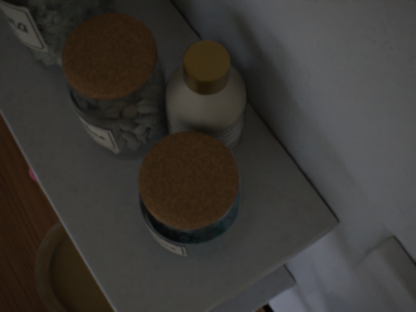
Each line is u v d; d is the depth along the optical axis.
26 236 1.168
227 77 0.386
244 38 0.444
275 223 0.480
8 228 1.174
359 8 0.279
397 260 0.387
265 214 0.483
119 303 0.461
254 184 0.492
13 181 1.209
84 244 0.478
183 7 0.538
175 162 0.395
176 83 0.410
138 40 0.405
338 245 0.522
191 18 0.535
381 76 0.297
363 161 0.375
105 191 0.493
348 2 0.284
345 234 0.488
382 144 0.338
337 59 0.330
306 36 0.348
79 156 0.504
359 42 0.297
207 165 0.393
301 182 0.491
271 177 0.494
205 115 0.405
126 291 0.464
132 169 0.499
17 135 0.512
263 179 0.493
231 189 0.389
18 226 1.175
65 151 0.506
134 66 0.398
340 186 0.437
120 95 0.398
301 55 0.370
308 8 0.326
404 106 0.292
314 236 0.476
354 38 0.299
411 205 0.347
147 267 0.470
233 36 0.463
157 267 0.470
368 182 0.387
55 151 0.506
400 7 0.248
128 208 0.487
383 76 0.295
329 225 0.478
